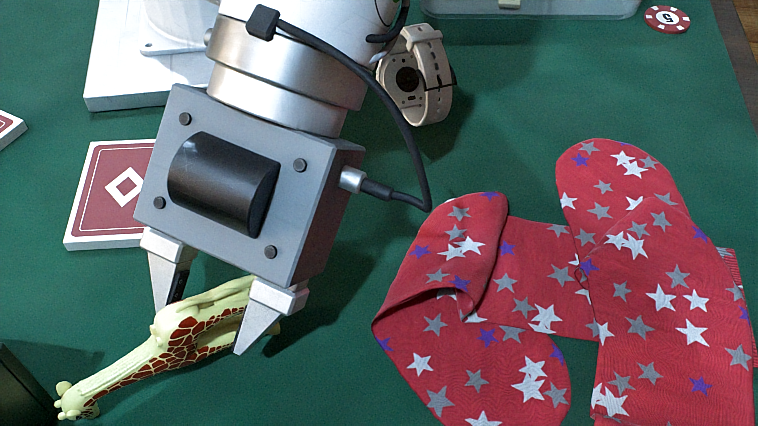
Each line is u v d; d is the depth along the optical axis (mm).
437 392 348
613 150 467
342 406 346
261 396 348
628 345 367
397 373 358
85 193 424
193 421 339
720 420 341
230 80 288
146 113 487
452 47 545
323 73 281
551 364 361
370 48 294
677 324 376
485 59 535
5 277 393
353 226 422
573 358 366
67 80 509
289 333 372
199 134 298
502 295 385
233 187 282
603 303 381
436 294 388
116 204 419
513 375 356
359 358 363
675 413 343
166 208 310
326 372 358
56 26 553
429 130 481
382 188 300
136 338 369
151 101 486
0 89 501
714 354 364
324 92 284
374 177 450
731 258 409
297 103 286
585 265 380
